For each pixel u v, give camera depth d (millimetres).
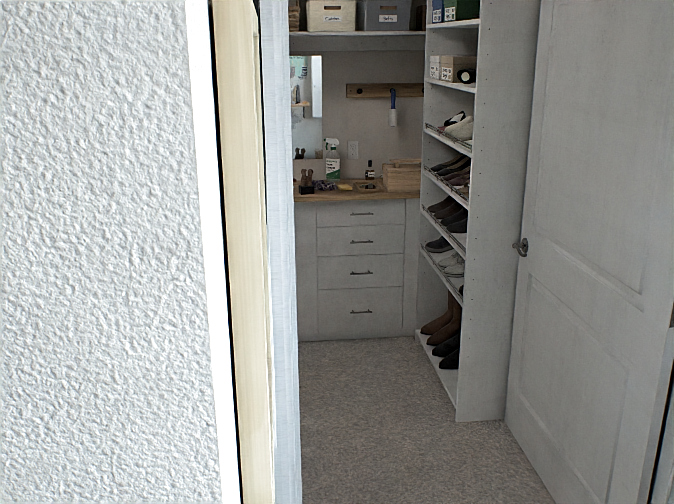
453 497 2564
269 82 1291
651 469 1891
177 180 285
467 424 3055
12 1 256
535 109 2554
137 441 325
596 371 2148
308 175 3632
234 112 385
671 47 1677
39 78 266
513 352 2898
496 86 2583
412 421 3084
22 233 286
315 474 2709
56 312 299
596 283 2122
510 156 2682
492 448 2872
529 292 2710
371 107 3934
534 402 2684
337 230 3682
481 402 3051
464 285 2853
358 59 3836
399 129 3995
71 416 317
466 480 2664
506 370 3009
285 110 1326
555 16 2360
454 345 3510
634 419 1922
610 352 2068
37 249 289
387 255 3762
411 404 3229
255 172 398
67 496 331
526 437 2781
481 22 2498
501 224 2774
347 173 4049
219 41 372
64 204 283
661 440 1990
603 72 2026
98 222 288
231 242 411
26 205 282
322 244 3700
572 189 2271
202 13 335
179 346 311
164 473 332
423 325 3880
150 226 291
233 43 373
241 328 430
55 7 258
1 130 271
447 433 2986
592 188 2128
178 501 339
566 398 2382
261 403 450
